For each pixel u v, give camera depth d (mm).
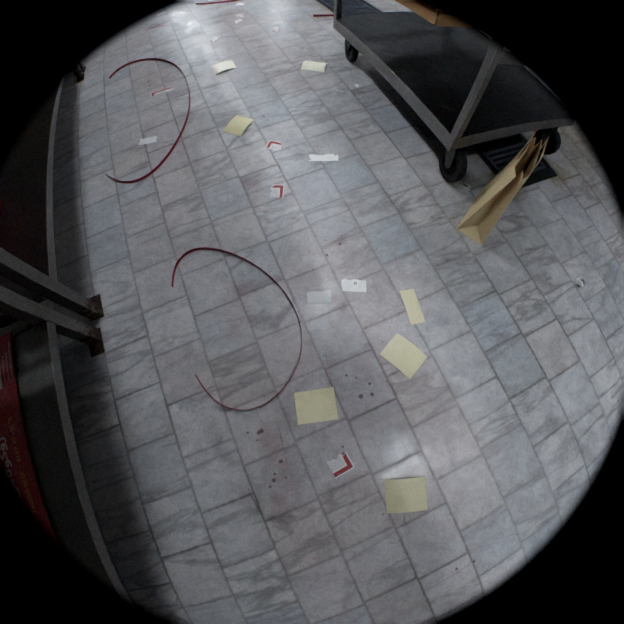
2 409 579
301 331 856
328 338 848
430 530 685
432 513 698
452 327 849
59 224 1006
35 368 615
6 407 581
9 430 564
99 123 1177
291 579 658
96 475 740
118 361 840
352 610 627
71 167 1097
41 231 735
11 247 725
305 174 1035
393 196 997
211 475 741
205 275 920
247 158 1066
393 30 1017
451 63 940
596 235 942
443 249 929
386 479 729
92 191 1048
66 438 570
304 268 919
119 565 664
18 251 719
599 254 917
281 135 1100
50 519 511
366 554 673
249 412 789
